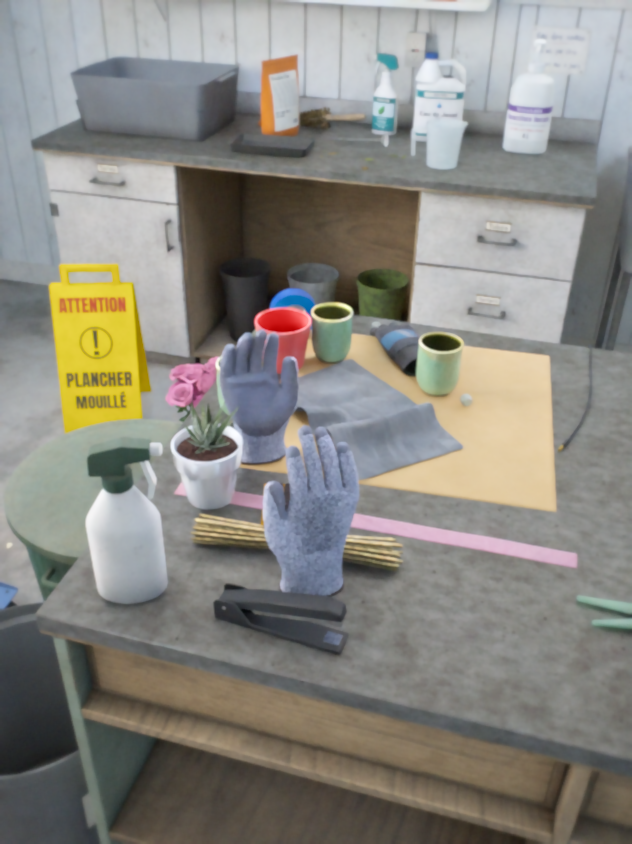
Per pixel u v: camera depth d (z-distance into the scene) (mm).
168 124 2933
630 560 1161
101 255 3137
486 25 2925
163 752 1438
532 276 2718
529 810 1034
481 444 1394
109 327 2859
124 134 3013
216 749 1108
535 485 1302
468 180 2619
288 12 3085
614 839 1005
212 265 3324
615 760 905
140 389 2940
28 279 4065
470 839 1316
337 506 1026
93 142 2918
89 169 2959
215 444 1203
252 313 3275
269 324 1603
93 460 973
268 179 3437
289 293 1663
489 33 2936
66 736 1866
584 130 2995
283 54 3170
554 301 2740
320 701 994
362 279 3237
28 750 1840
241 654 1010
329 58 3131
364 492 1280
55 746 1873
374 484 1297
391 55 2929
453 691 969
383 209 3368
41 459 1895
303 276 3309
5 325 3689
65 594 1089
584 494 1285
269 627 1038
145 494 1267
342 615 990
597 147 3038
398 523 1219
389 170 2695
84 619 1053
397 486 1294
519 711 947
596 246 3226
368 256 3494
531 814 1030
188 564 1140
